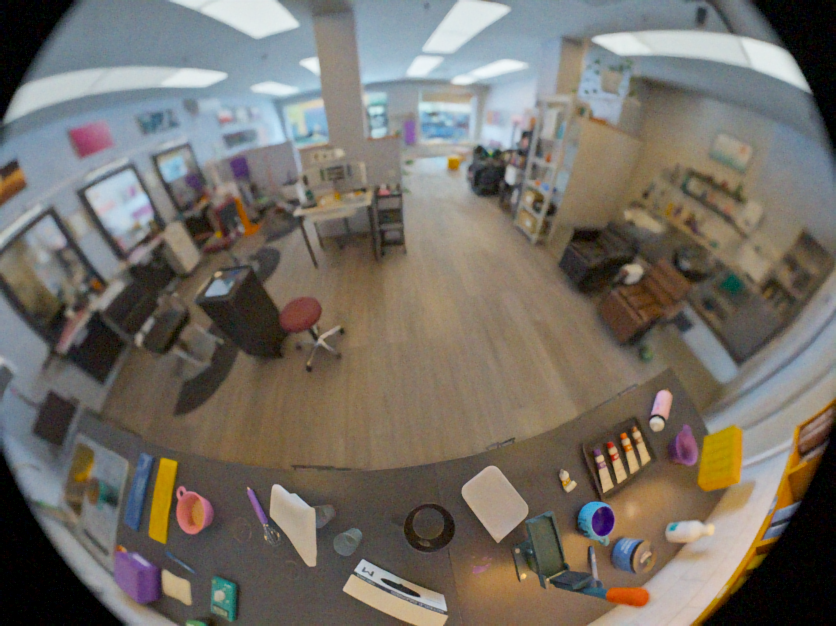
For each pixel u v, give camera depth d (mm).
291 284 2465
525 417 1336
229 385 1487
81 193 831
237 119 3852
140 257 1698
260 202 3257
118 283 1364
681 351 1475
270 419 1326
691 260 1378
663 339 1633
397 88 6191
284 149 3535
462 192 4667
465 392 1520
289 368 1661
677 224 2012
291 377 1601
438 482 472
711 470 230
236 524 323
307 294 2331
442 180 5394
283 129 6451
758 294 873
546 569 217
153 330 1248
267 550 292
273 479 447
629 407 540
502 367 1652
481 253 2840
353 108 2129
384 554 329
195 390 1390
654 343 1619
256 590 195
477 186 4361
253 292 1400
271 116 5536
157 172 1999
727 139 965
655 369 1410
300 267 2714
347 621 181
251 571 234
